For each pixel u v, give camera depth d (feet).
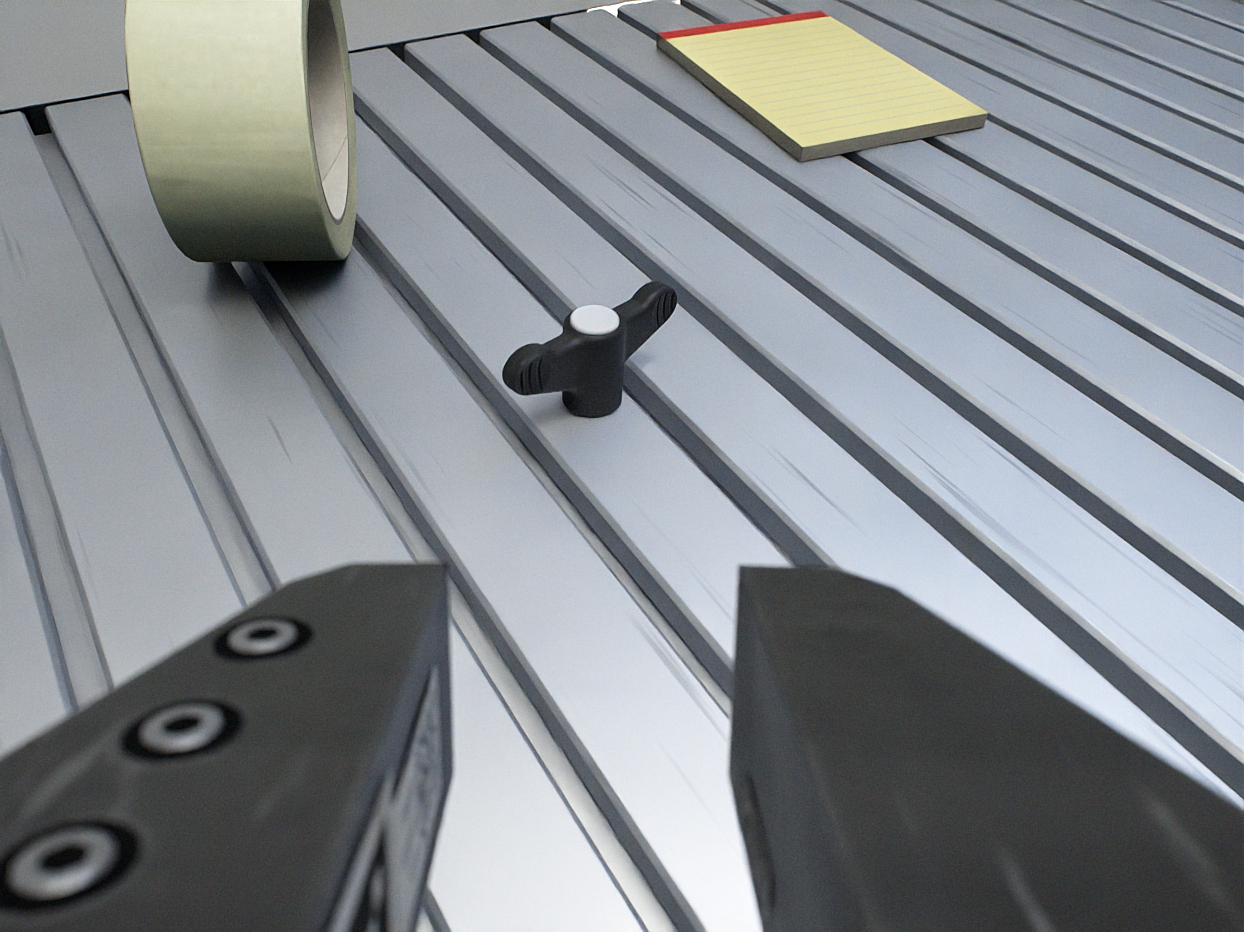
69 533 0.904
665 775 0.748
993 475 0.998
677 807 0.730
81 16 1.488
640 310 1.025
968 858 0.207
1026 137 1.589
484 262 1.252
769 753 0.289
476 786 0.737
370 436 1.020
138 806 0.221
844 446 1.067
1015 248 1.326
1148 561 0.921
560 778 0.787
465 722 0.775
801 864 0.244
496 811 0.723
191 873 0.200
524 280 1.282
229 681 0.273
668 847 0.708
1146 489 0.991
